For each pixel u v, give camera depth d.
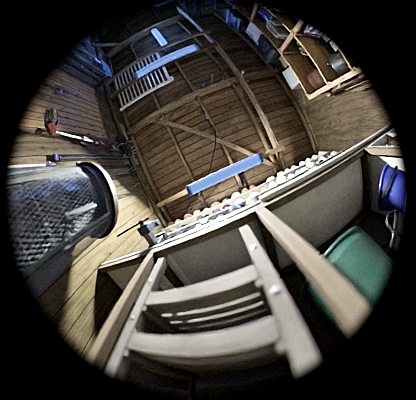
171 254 0.737
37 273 0.158
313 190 0.624
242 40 1.667
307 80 1.032
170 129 2.136
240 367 0.208
